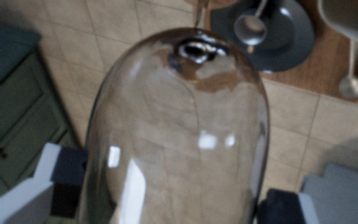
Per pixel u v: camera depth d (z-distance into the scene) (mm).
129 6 2060
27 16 2510
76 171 136
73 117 3212
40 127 2857
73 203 138
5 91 2463
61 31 2467
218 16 616
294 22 569
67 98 3034
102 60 2495
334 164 2231
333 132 2065
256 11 561
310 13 562
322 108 1981
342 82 614
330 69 614
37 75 2663
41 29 2544
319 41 587
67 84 2887
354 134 2011
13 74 2469
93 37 2371
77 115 3158
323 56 603
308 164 2337
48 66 2825
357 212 2055
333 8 461
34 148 2865
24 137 2737
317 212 2070
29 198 123
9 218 117
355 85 611
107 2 2110
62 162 137
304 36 575
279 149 2355
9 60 2469
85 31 2364
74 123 3280
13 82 2489
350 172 2194
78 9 2251
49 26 2484
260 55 640
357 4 475
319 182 2171
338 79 621
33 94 2693
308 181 2180
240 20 593
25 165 2831
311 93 1942
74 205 138
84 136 3371
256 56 643
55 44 2595
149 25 2095
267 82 2017
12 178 2737
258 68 654
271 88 2034
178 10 1935
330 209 2075
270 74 674
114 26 2220
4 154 2564
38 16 2461
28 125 2725
